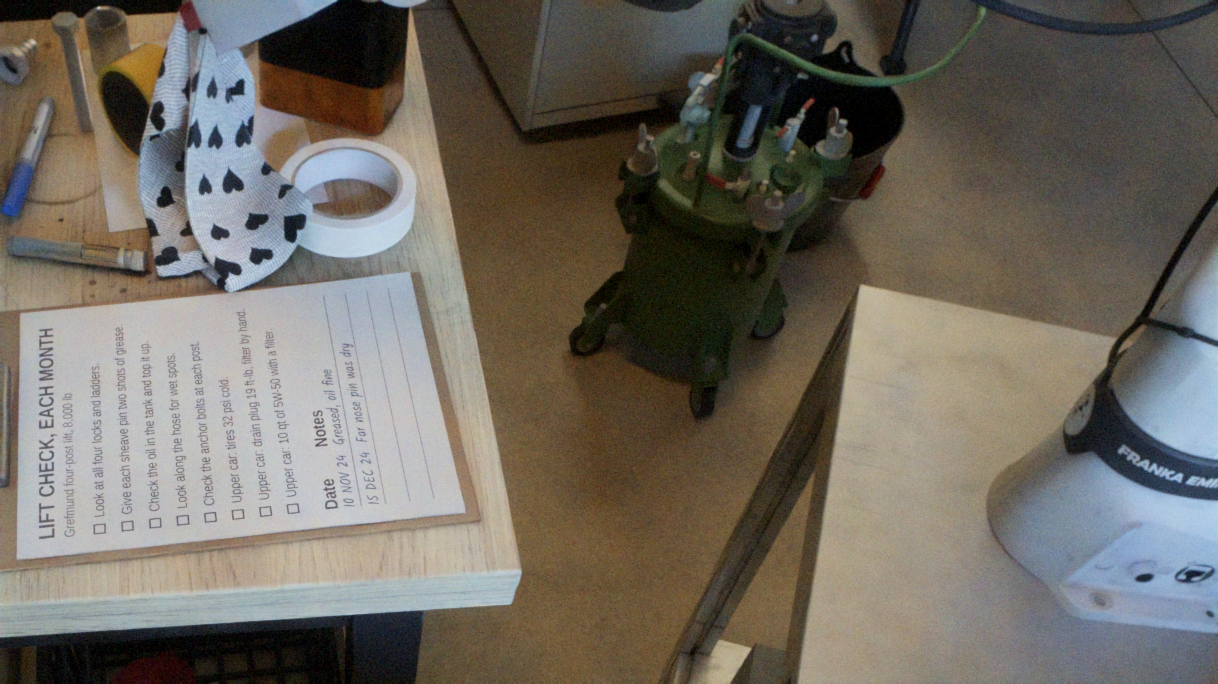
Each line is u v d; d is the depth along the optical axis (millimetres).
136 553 689
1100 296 2064
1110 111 2335
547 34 2076
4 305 804
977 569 877
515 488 1860
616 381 1976
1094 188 2215
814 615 858
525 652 1701
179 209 830
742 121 1625
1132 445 769
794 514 1824
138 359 769
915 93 2376
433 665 1692
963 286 2082
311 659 1508
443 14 2548
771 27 1490
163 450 728
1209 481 759
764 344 2016
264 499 707
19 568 685
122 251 804
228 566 687
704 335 1821
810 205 1666
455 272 814
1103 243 2135
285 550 692
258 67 942
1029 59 2430
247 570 685
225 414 743
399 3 601
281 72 880
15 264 825
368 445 728
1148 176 2230
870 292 1033
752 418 1929
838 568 879
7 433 727
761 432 1913
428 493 707
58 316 792
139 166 813
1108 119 2322
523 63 2162
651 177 1689
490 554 688
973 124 2321
